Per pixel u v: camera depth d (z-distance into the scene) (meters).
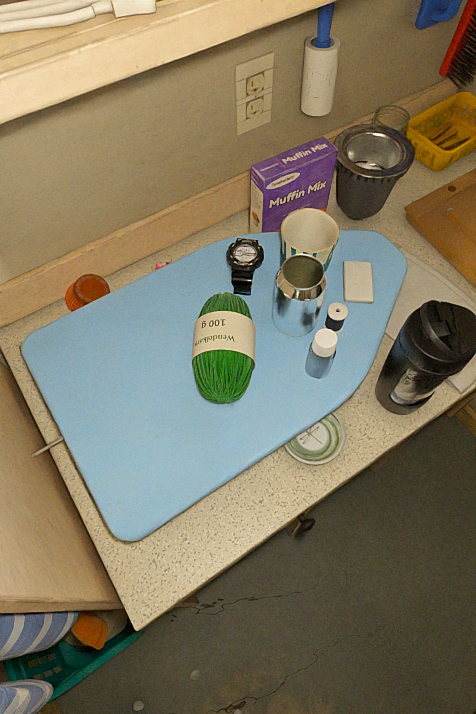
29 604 0.386
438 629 1.358
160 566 0.618
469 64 0.907
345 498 1.537
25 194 0.655
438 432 1.645
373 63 0.850
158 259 0.869
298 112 0.835
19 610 0.382
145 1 0.324
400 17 0.804
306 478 0.673
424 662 1.319
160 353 0.649
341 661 1.321
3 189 0.631
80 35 0.322
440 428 1.652
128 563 0.620
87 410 0.609
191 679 1.301
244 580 1.420
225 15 0.355
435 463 1.592
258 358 0.645
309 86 0.736
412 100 0.972
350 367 0.638
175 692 1.287
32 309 0.804
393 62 0.878
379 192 0.809
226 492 0.664
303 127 0.871
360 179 0.775
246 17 0.366
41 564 0.445
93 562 0.631
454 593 1.402
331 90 0.743
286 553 1.457
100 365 0.641
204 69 0.667
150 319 0.676
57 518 0.584
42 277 0.763
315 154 0.724
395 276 0.713
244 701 1.277
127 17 0.335
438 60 0.949
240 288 0.656
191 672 1.309
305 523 0.737
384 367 0.667
